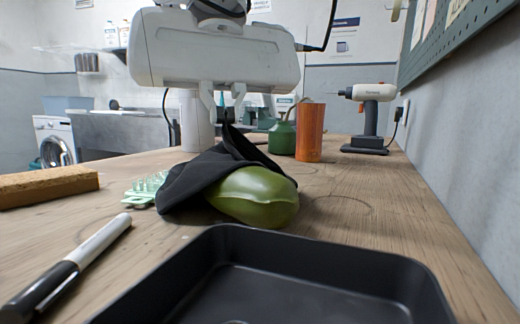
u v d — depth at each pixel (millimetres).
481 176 253
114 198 344
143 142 2061
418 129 628
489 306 170
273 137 691
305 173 507
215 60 297
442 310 122
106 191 371
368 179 475
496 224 214
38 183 318
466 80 332
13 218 277
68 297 168
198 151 695
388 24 1804
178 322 147
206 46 297
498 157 225
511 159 204
